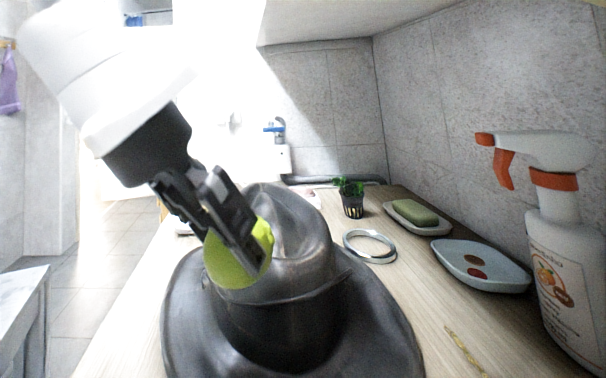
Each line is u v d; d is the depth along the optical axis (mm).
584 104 304
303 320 262
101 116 141
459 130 488
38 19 173
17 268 1768
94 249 1923
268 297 266
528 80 362
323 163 773
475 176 461
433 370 256
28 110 2026
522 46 366
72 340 1218
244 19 844
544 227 274
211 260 219
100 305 1409
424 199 605
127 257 1803
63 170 1974
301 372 255
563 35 319
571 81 314
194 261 427
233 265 211
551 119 338
